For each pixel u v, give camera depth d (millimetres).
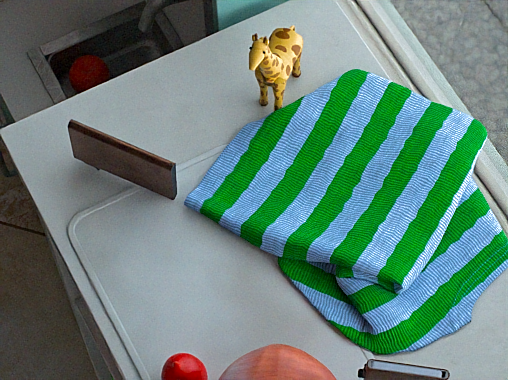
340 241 1085
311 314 1082
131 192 1137
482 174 1467
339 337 1072
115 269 1103
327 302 1082
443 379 949
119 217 1126
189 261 1105
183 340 1072
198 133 1166
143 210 1128
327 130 1154
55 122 1173
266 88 1152
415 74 1520
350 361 1062
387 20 1542
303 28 1218
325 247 1078
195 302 1088
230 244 1113
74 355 1914
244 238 1106
